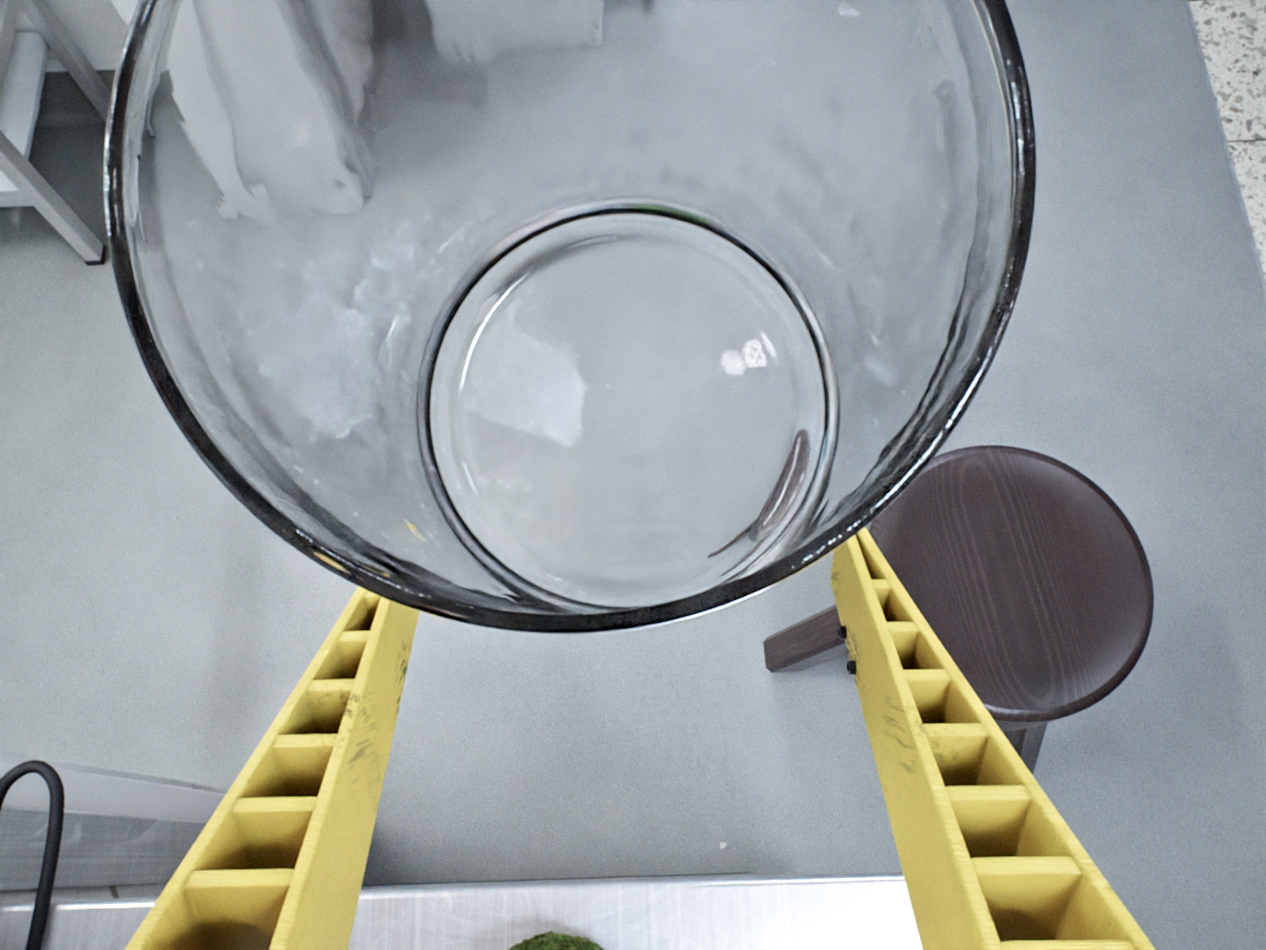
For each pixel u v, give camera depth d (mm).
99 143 1780
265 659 1466
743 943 522
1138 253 1659
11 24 1475
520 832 1378
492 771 1406
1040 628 1076
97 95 1706
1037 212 1689
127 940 530
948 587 1094
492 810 1388
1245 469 1529
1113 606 1081
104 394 1615
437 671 1454
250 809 138
